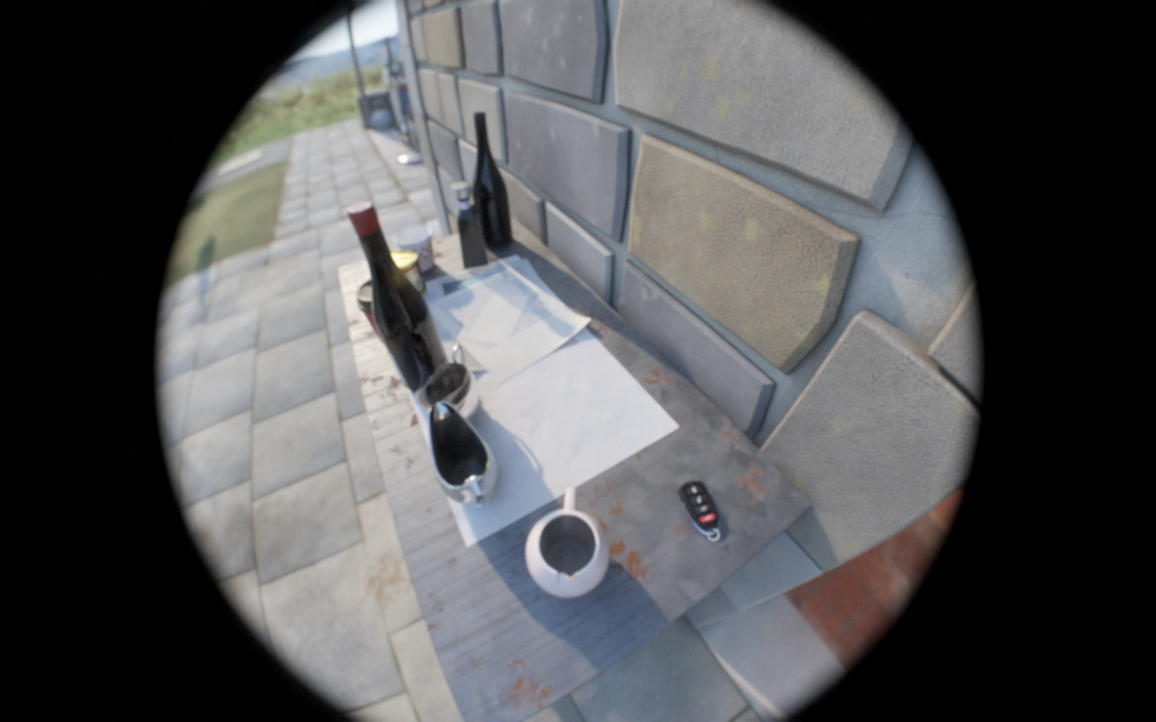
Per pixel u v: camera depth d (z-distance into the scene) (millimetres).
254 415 1492
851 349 337
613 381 599
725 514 447
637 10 394
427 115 1544
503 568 405
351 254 2438
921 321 288
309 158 4260
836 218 326
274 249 2550
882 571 1046
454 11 845
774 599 1025
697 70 369
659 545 423
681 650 945
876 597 990
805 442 428
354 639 944
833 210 326
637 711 843
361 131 5096
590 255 746
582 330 686
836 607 989
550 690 323
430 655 932
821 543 455
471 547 421
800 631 954
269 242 2639
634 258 645
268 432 1434
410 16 1234
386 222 2771
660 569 404
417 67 1390
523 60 668
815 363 409
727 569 401
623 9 411
